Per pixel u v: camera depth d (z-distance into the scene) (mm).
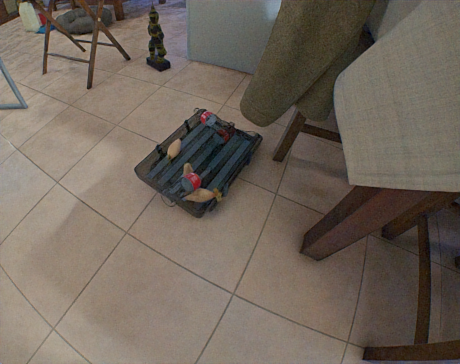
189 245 606
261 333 441
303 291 498
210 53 1229
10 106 1074
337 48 377
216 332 451
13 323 436
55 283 525
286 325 447
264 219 647
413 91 121
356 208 346
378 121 160
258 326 453
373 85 156
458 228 525
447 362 164
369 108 166
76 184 749
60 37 1862
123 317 477
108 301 503
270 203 682
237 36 1078
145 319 475
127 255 588
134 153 836
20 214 666
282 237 605
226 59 1211
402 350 262
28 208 682
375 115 162
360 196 348
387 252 530
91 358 403
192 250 596
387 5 273
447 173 106
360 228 366
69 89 1173
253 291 513
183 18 1960
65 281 531
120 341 437
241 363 397
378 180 172
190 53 1288
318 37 388
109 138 894
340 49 376
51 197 713
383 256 525
